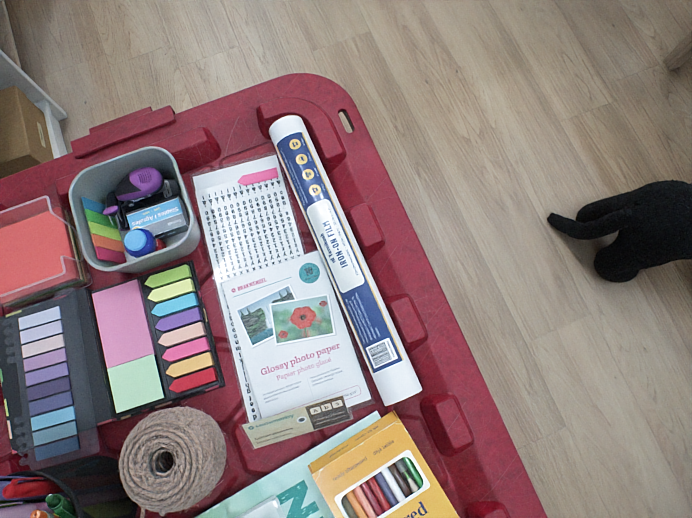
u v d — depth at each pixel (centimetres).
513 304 123.7
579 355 120.6
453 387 44.9
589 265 126.3
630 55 142.1
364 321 43.8
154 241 45.8
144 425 39.5
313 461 43.0
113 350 45.5
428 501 40.8
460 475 44.2
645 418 116.8
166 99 138.2
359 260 45.5
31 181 49.9
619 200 113.0
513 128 136.0
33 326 45.8
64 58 141.7
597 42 143.2
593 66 141.1
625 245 109.4
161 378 46.0
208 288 48.5
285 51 142.1
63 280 45.9
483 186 131.7
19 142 111.0
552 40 143.3
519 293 124.5
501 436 43.8
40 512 30.7
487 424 44.1
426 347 46.0
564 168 133.1
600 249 120.2
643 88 139.4
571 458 114.6
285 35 143.5
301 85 52.7
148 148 46.3
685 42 132.1
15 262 46.5
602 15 145.6
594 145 134.8
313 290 47.7
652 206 103.1
